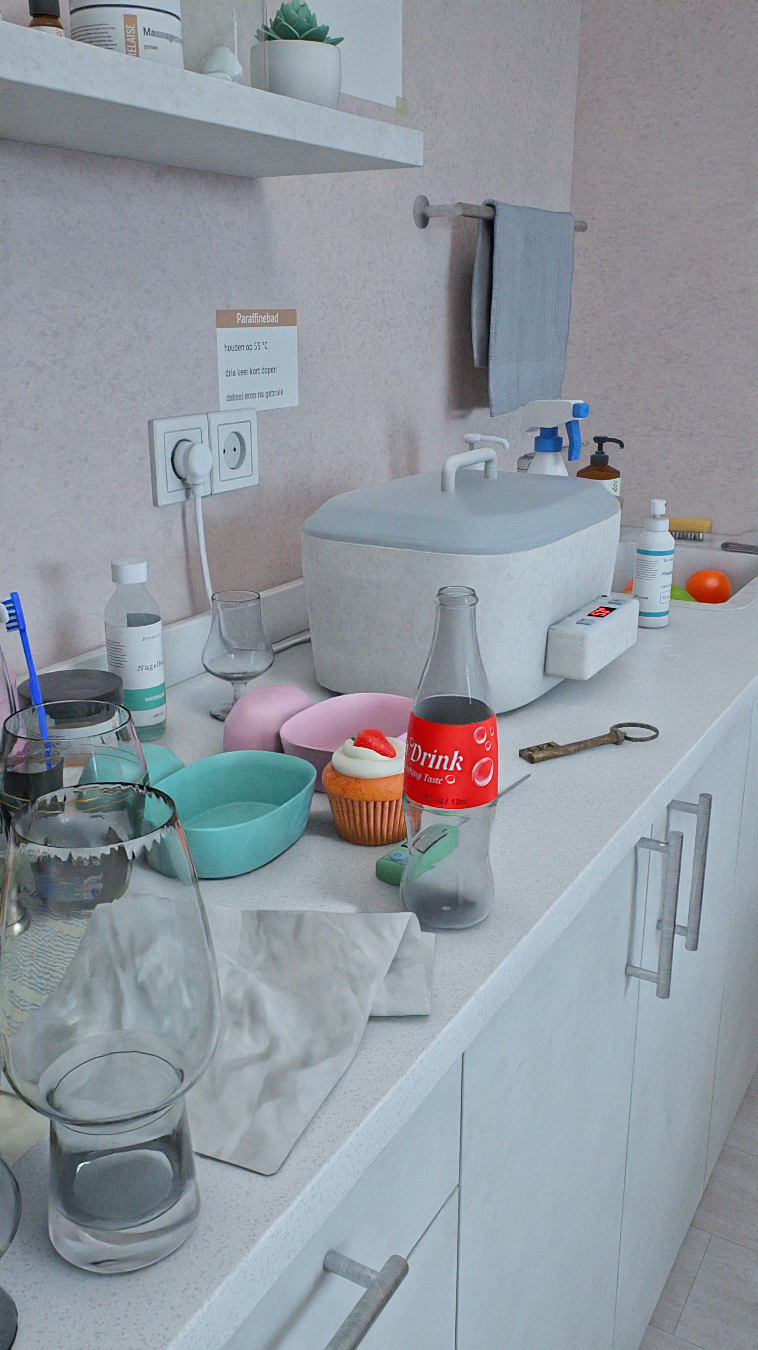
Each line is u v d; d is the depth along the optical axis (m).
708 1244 1.626
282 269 1.272
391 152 1.054
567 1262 1.026
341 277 1.375
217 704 1.121
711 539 1.900
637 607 1.185
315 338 1.348
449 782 0.675
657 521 1.346
